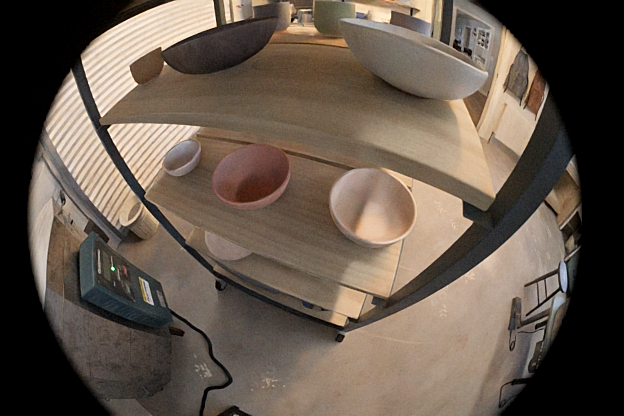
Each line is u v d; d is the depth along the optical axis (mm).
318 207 425
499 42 1369
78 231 442
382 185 399
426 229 1236
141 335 540
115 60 550
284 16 300
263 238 395
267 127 142
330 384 818
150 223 1207
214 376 824
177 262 1166
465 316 918
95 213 900
